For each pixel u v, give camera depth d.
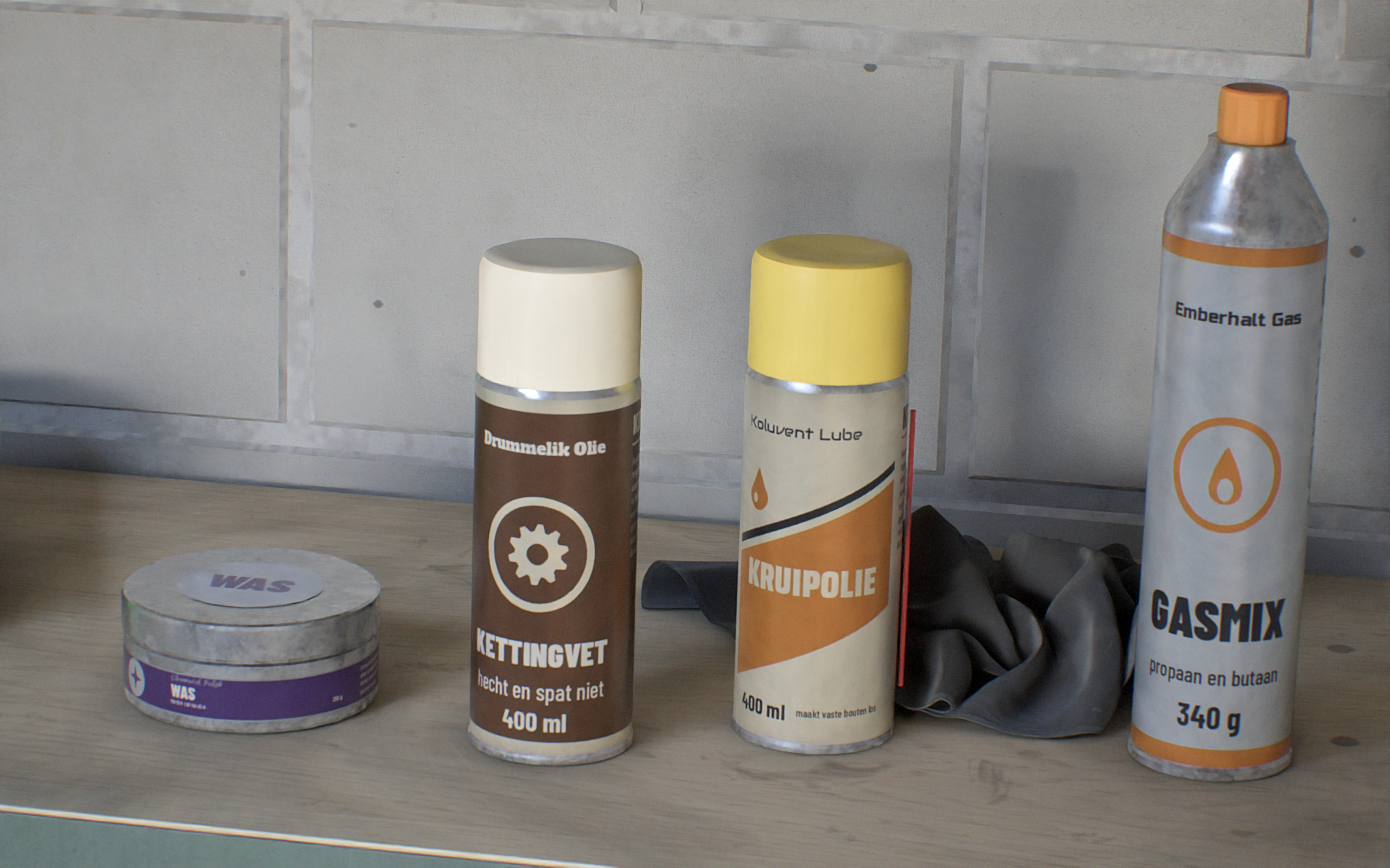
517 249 1.541
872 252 1.556
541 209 1.865
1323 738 1.615
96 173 1.900
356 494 1.905
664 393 1.878
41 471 1.925
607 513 1.537
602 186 1.857
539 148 1.858
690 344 1.869
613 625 1.552
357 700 1.601
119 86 1.886
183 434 1.931
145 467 1.934
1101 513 1.859
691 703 1.633
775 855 1.473
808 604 1.562
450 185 1.870
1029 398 1.847
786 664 1.571
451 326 1.888
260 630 1.566
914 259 1.840
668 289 1.864
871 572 1.565
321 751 1.563
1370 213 1.797
